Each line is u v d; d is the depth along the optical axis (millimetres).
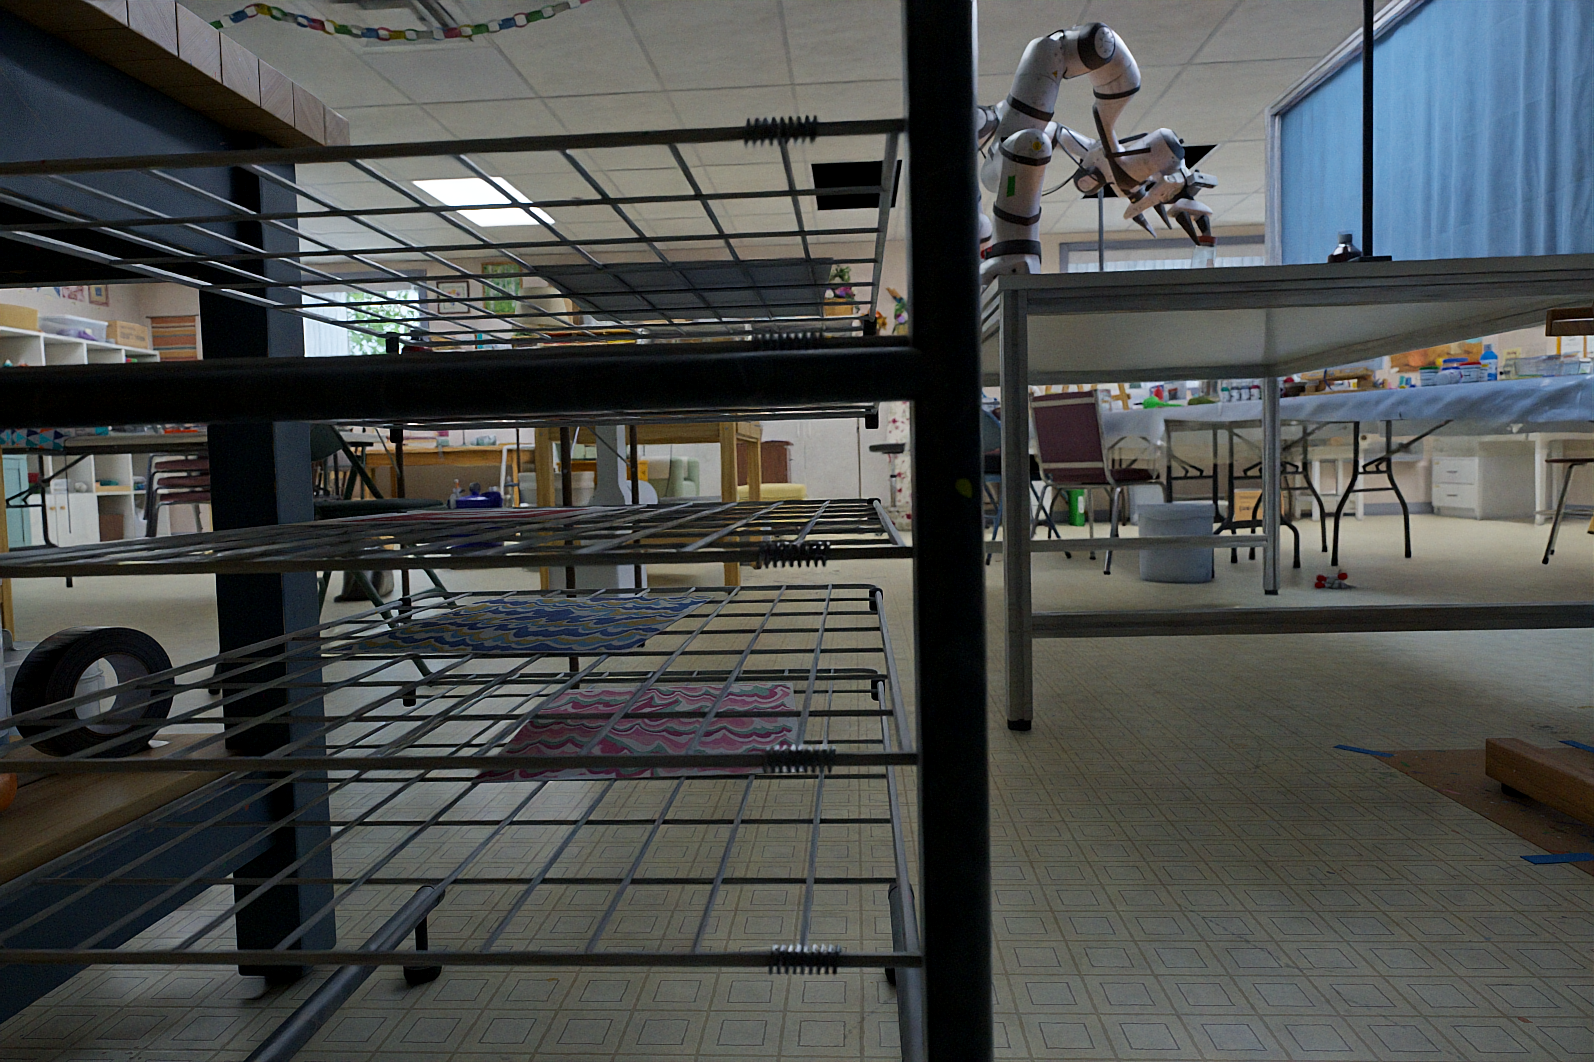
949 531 380
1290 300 1876
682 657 2803
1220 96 5132
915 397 386
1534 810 1442
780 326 8312
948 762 386
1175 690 2246
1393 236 2925
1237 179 6682
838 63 4576
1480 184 2548
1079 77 4828
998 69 4699
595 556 420
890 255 8239
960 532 380
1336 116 3261
